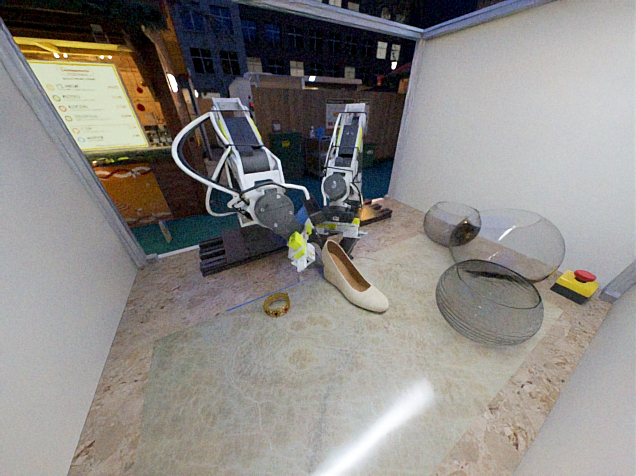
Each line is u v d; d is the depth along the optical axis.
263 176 0.349
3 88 0.380
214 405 0.365
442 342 0.461
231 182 0.592
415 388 0.385
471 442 0.322
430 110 0.892
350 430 0.335
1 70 0.386
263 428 0.338
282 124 4.236
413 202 1.105
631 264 0.519
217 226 2.744
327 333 0.484
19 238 0.331
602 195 0.547
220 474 0.294
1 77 0.382
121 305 0.544
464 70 0.744
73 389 0.344
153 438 0.327
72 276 0.414
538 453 0.281
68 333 0.367
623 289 0.539
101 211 0.578
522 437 0.325
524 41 0.595
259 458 0.308
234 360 0.432
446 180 0.915
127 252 0.656
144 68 2.094
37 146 0.422
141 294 0.596
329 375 0.406
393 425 0.339
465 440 0.324
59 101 1.993
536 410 0.355
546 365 0.418
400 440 0.324
